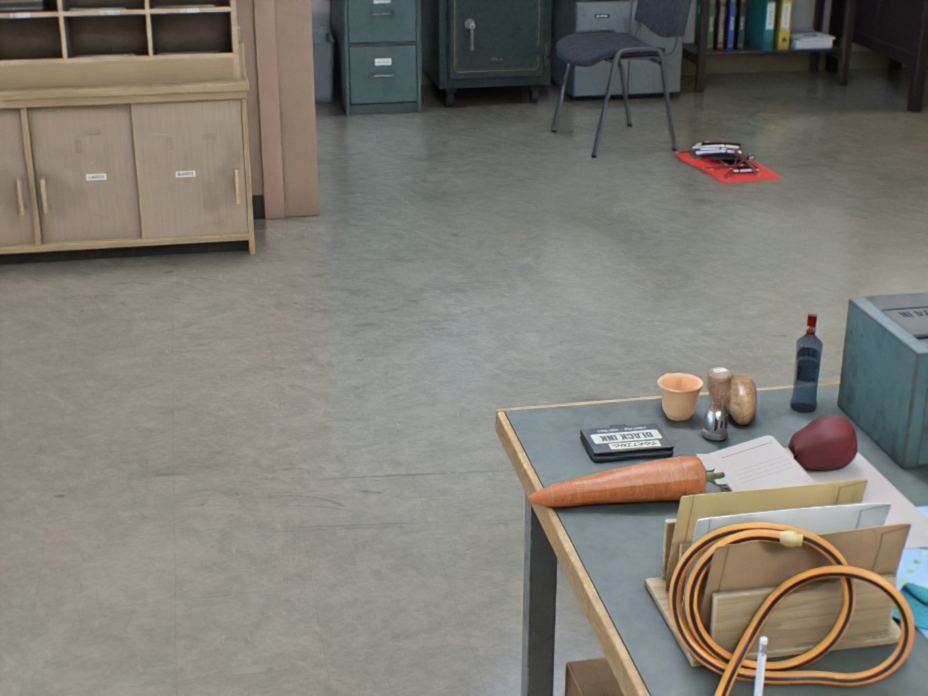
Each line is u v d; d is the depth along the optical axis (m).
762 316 4.776
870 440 2.111
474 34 7.409
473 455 3.822
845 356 2.179
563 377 4.303
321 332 4.633
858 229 5.657
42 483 3.669
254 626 3.070
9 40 5.297
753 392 2.160
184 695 2.844
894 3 7.641
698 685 1.554
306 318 4.748
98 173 5.162
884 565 1.589
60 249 5.214
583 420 2.172
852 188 6.193
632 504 1.929
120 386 4.234
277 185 5.715
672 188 6.186
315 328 4.666
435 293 4.972
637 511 1.911
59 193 5.162
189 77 5.108
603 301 4.903
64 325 4.684
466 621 3.090
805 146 6.857
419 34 7.320
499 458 3.807
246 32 5.479
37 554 3.344
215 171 5.222
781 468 1.984
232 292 4.976
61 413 4.059
